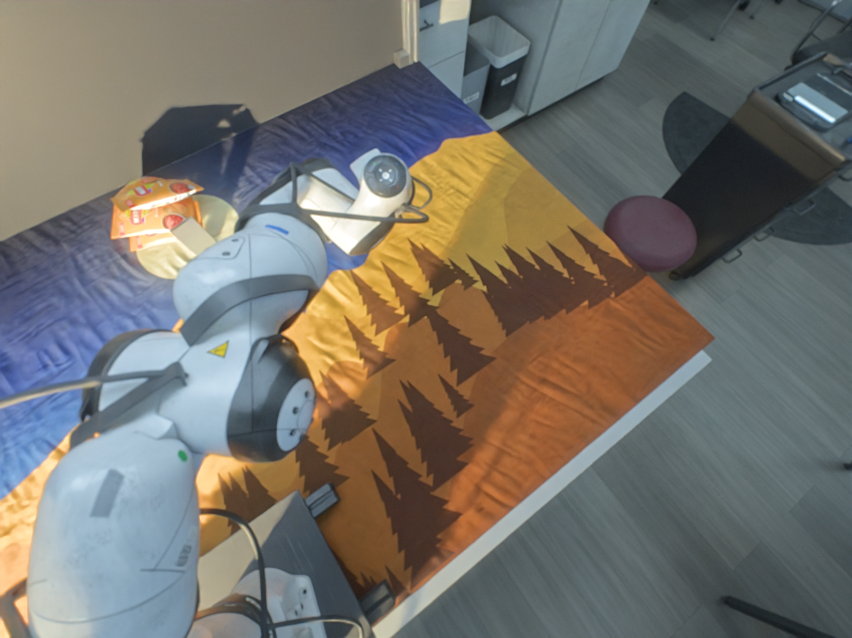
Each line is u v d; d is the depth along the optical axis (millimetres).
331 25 1060
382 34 1169
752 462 1569
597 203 2087
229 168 1089
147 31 842
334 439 801
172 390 317
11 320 903
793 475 1551
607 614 1367
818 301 1859
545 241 996
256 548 445
